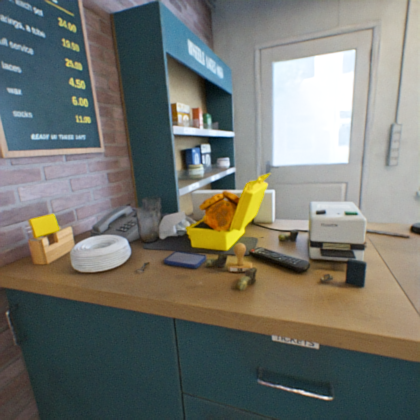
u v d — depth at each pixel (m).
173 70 1.854
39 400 0.939
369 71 2.323
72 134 1.057
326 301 0.544
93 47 1.178
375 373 0.495
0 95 0.804
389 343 0.442
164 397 0.711
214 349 0.612
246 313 0.524
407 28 2.142
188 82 2.096
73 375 0.830
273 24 2.470
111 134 1.301
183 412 0.703
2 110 0.811
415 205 2.445
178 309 0.578
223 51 2.676
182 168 2.031
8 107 0.827
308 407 0.564
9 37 0.825
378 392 0.502
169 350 0.661
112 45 1.295
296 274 0.662
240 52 2.625
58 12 0.985
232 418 0.646
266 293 0.588
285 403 0.582
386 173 2.460
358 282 0.589
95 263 0.737
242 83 2.691
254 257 0.777
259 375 0.559
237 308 0.541
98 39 1.206
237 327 0.538
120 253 0.775
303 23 2.388
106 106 1.266
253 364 0.585
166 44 1.244
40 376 0.897
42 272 0.773
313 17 2.352
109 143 1.291
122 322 0.694
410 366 0.470
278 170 2.787
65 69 1.019
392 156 2.371
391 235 0.875
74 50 1.057
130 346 0.706
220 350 0.606
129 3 1.408
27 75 0.881
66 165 1.058
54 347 0.827
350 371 0.511
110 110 1.291
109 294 0.640
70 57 1.040
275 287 0.610
